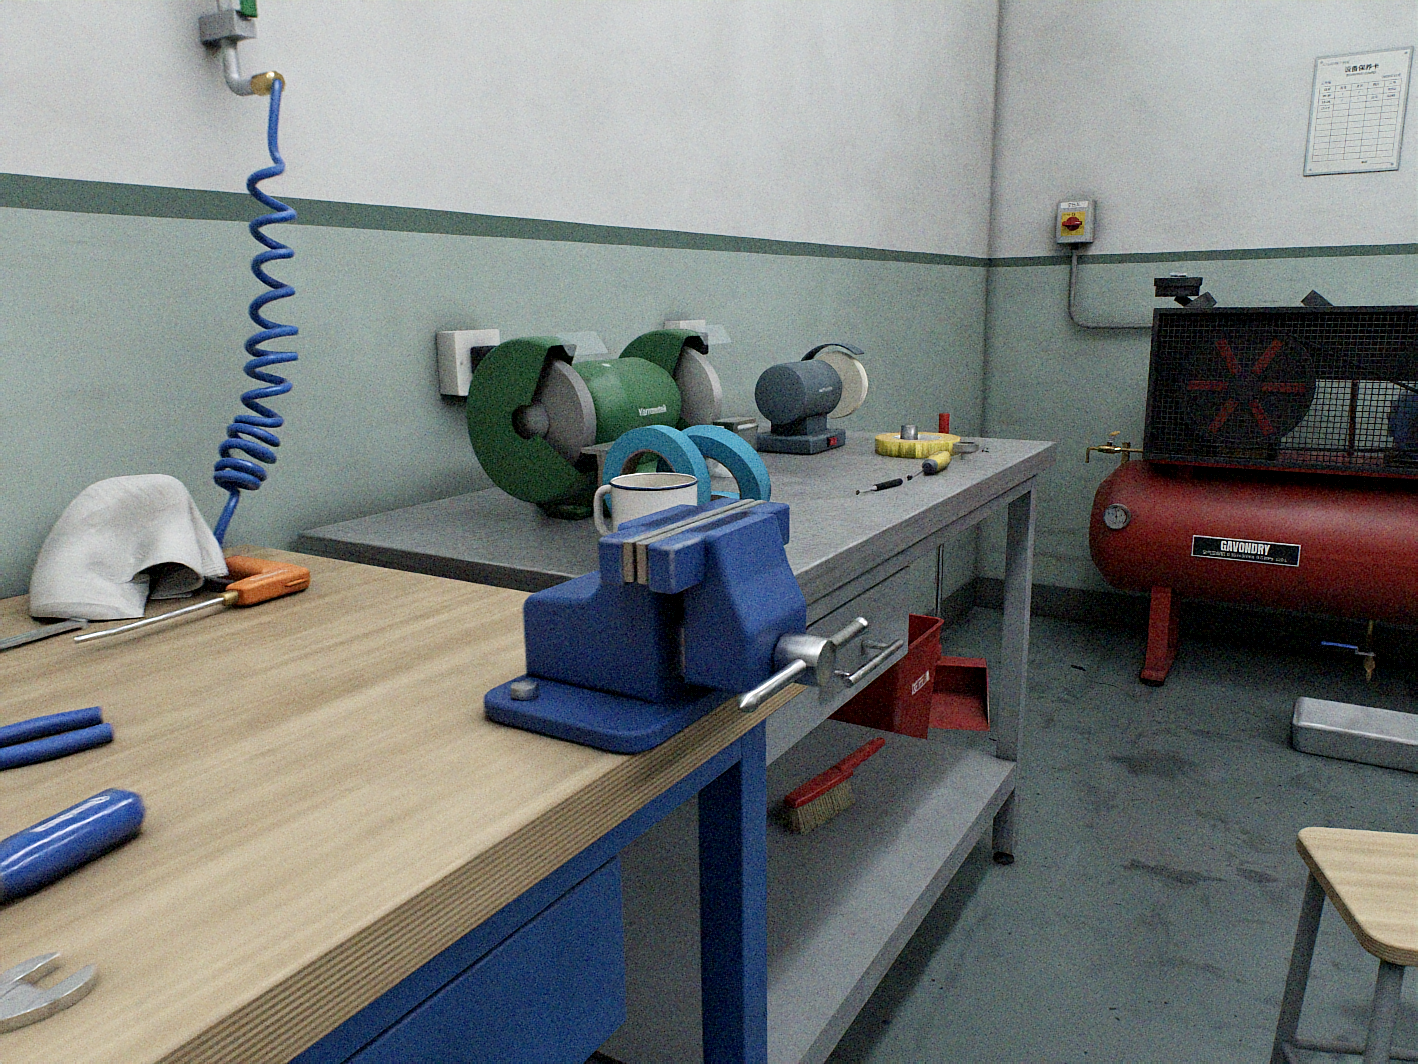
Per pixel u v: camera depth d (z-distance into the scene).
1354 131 2.843
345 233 1.254
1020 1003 1.613
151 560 0.904
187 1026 0.380
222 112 1.105
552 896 0.594
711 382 1.383
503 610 0.889
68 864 0.479
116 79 1.009
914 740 2.051
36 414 0.978
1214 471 2.819
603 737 0.603
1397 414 2.460
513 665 0.753
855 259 2.524
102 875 0.482
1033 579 3.559
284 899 0.460
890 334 2.764
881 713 2.225
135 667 0.762
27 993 0.390
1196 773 2.376
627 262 1.742
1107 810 2.212
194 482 1.121
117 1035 0.375
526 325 1.545
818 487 1.445
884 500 1.345
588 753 0.604
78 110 0.983
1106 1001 1.615
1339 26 2.818
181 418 1.101
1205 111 3.022
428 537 1.174
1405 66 2.757
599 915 0.640
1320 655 3.131
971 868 1.996
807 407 1.732
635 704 0.639
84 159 0.992
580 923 0.624
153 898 0.463
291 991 0.412
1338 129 2.860
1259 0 2.901
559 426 1.172
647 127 1.751
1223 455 2.674
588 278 1.658
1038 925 1.812
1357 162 2.853
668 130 1.804
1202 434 2.715
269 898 0.461
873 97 2.518
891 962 1.440
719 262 1.991
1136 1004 1.607
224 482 1.023
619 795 0.597
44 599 0.868
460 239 1.415
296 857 0.495
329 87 1.214
